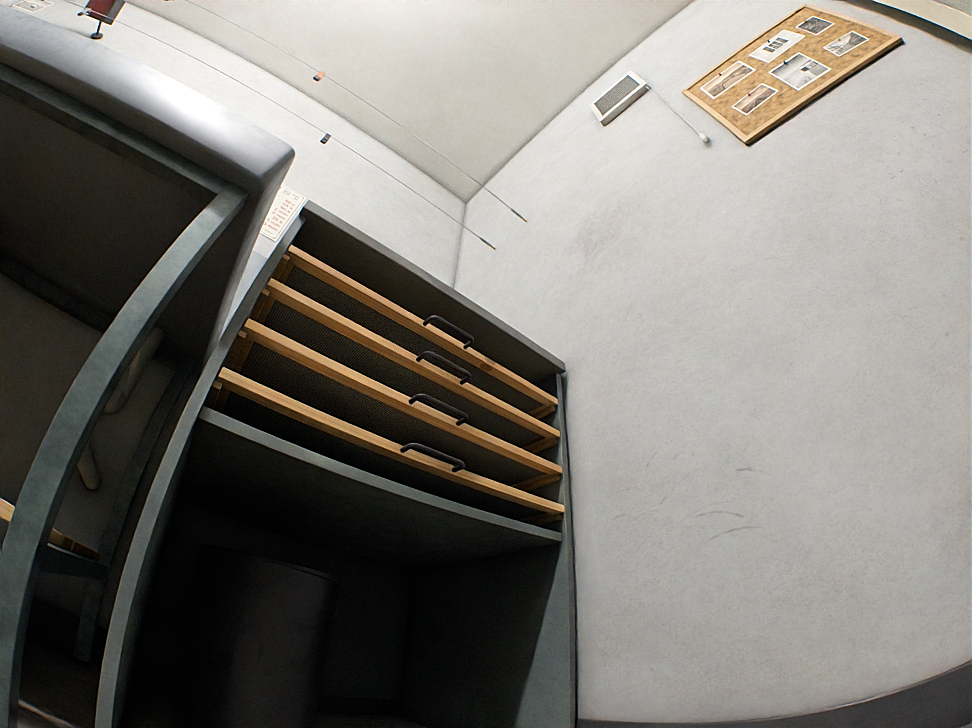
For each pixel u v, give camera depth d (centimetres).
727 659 45.2
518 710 63.4
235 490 65.1
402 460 61.8
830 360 51.8
